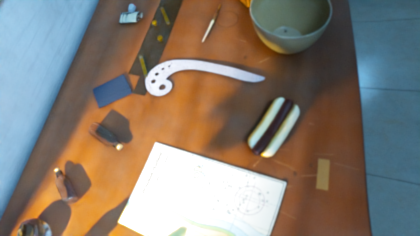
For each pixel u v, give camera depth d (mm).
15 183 860
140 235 592
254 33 686
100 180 715
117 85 834
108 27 992
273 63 619
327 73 530
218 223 516
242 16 731
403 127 964
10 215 795
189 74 736
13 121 832
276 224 456
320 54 558
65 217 709
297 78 568
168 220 575
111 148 747
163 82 759
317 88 530
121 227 624
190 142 643
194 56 755
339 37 547
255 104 600
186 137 655
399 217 858
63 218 710
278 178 496
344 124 466
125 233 612
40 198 776
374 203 901
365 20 1231
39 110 913
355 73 495
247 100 615
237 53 688
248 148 562
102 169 728
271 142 508
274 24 648
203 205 552
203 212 544
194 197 571
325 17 515
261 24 646
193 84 715
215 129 626
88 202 699
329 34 565
